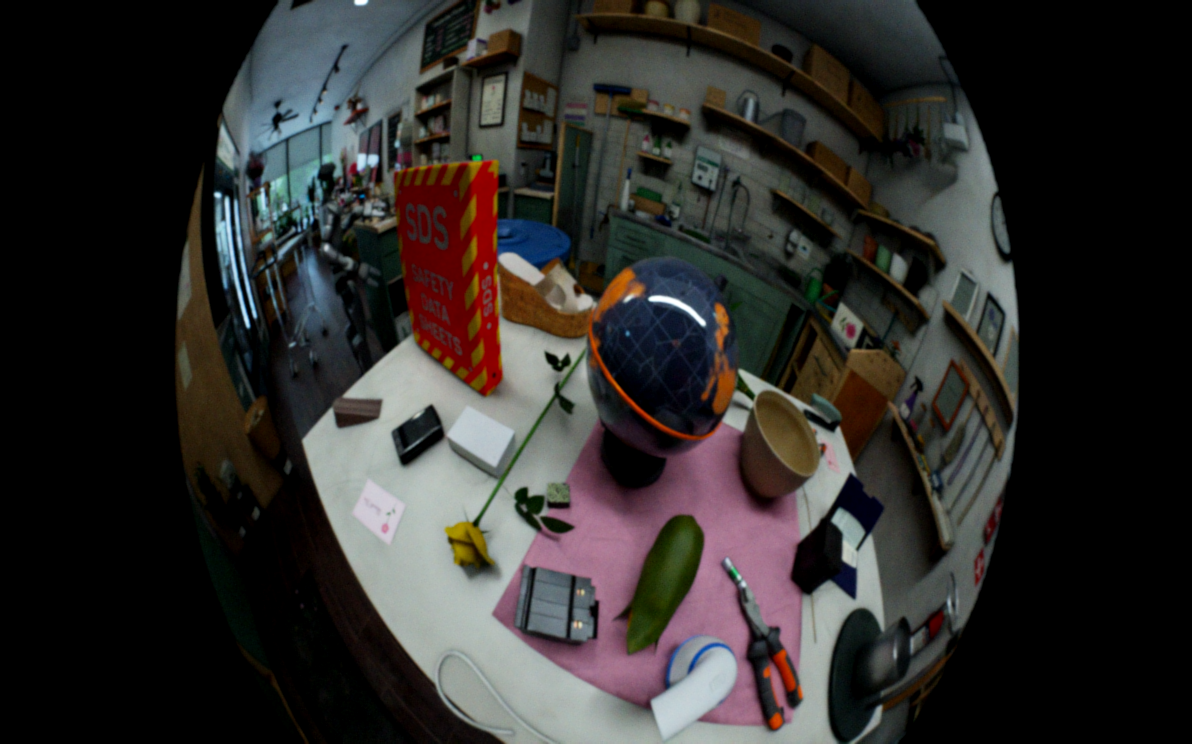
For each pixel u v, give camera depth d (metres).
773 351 1.824
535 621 0.160
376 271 1.064
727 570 0.270
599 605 0.238
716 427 0.255
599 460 0.382
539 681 0.166
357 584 0.580
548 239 1.175
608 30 1.569
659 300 0.225
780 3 0.685
